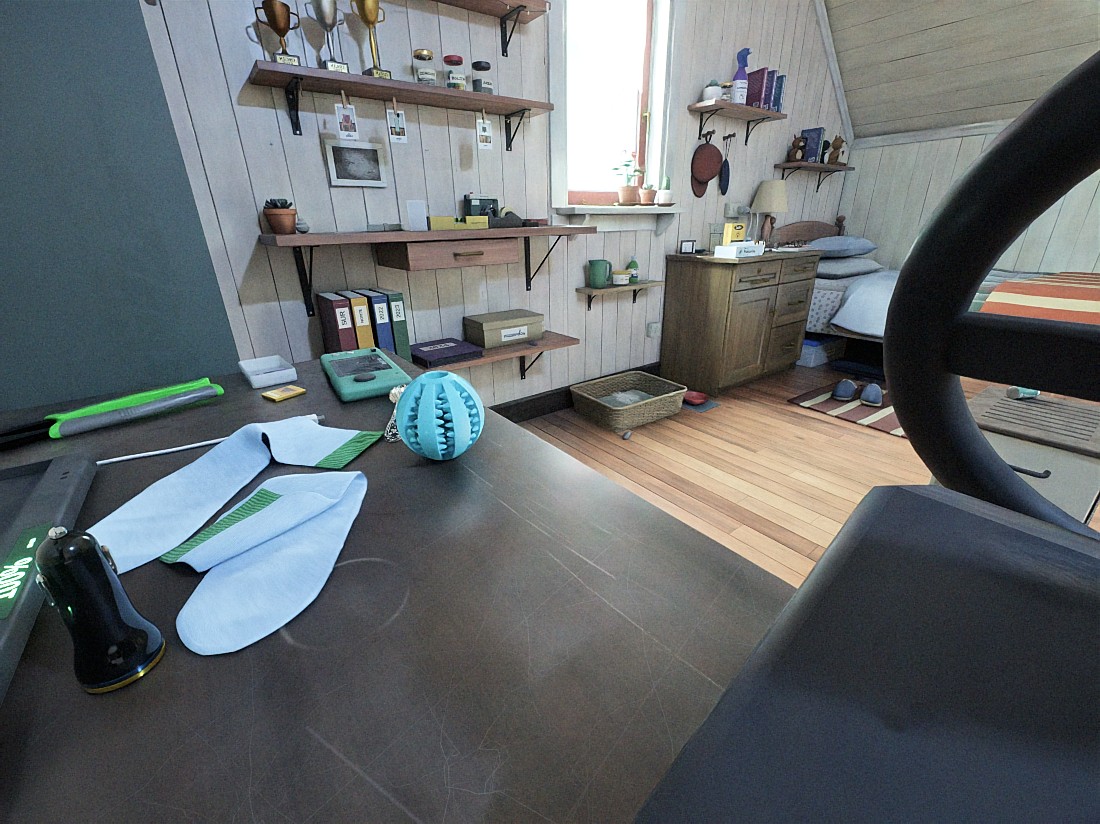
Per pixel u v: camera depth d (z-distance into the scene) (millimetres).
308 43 1366
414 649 211
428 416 340
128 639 195
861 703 104
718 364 2437
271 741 174
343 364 580
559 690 191
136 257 574
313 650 211
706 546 273
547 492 331
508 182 1868
